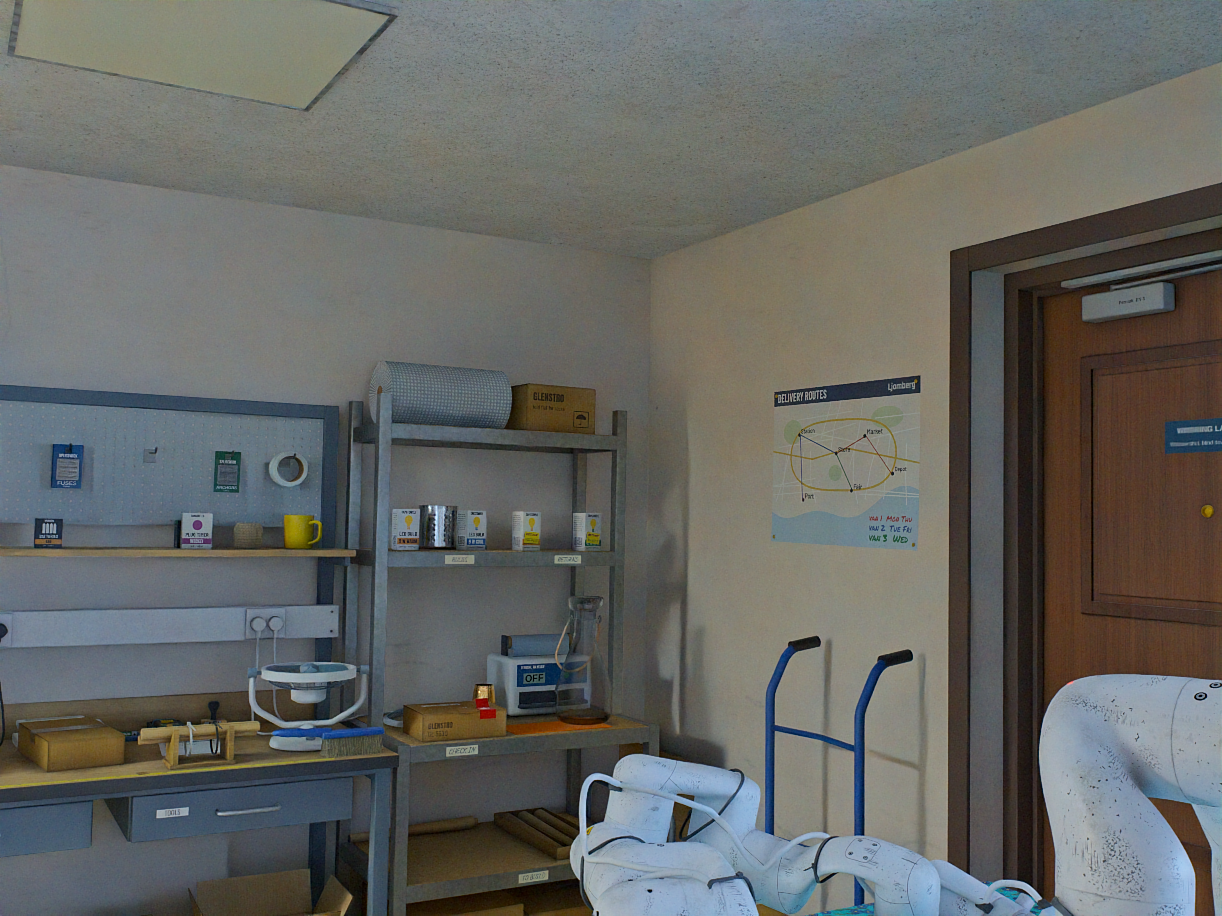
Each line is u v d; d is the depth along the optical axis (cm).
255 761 286.3
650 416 411.0
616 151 293.9
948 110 260.5
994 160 279.9
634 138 283.6
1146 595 261.3
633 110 264.2
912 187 303.5
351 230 361.5
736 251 370.2
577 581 389.5
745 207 344.0
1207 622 248.4
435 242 374.9
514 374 387.0
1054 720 82.7
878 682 306.8
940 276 293.6
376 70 243.3
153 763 281.9
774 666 344.8
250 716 338.2
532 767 385.2
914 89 248.3
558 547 392.7
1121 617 266.8
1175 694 80.4
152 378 331.6
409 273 370.3
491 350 383.2
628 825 150.6
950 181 292.0
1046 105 256.2
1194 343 253.7
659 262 410.1
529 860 332.6
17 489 310.6
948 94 250.8
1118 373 270.2
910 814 294.9
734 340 369.1
